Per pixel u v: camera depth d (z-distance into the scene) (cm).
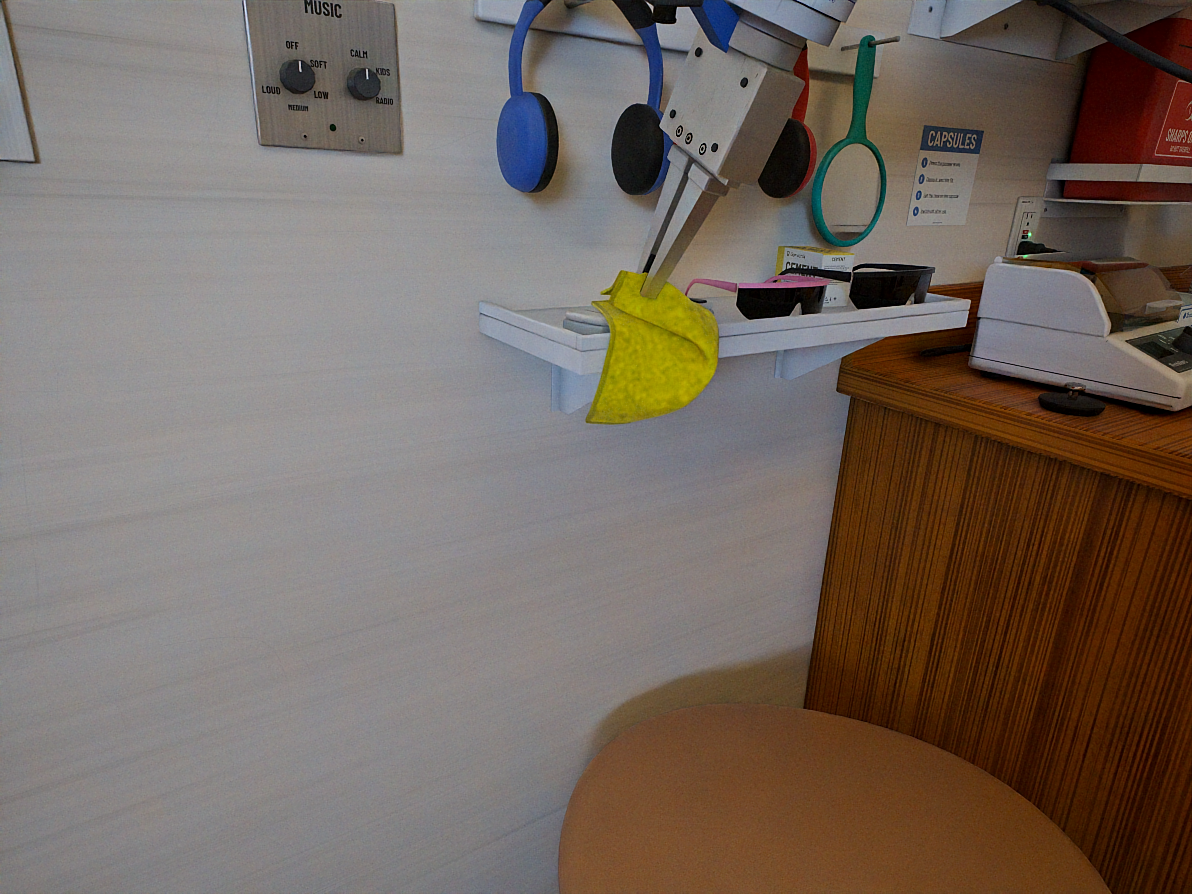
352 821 87.6
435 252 73.1
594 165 79.8
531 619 93.4
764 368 103.0
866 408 112.7
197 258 62.5
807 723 95.9
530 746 99.8
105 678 68.3
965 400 96.2
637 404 66.3
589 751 106.4
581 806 82.9
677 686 112.8
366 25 63.8
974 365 105.9
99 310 59.9
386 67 65.5
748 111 52.9
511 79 67.3
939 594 107.6
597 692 103.8
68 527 63.2
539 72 73.6
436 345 76.0
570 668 99.6
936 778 87.4
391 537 79.6
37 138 55.0
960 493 102.5
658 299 65.3
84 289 59.0
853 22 93.4
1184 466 78.4
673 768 86.6
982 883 74.1
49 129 55.3
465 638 88.7
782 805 80.9
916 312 86.2
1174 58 113.0
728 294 95.4
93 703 68.4
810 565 122.3
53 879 71.2
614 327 64.2
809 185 97.5
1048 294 97.1
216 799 77.6
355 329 71.1
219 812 78.2
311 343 69.3
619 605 101.1
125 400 62.7
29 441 60.0
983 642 103.3
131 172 58.5
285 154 63.7
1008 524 97.8
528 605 92.5
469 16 68.6
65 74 54.9
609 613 100.5
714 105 55.6
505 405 82.4
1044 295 97.5
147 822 74.4
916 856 75.9
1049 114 121.1
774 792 82.7
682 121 58.6
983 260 123.3
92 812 71.3
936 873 74.4
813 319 77.2
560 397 85.6
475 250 75.3
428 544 82.3
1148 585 86.0
